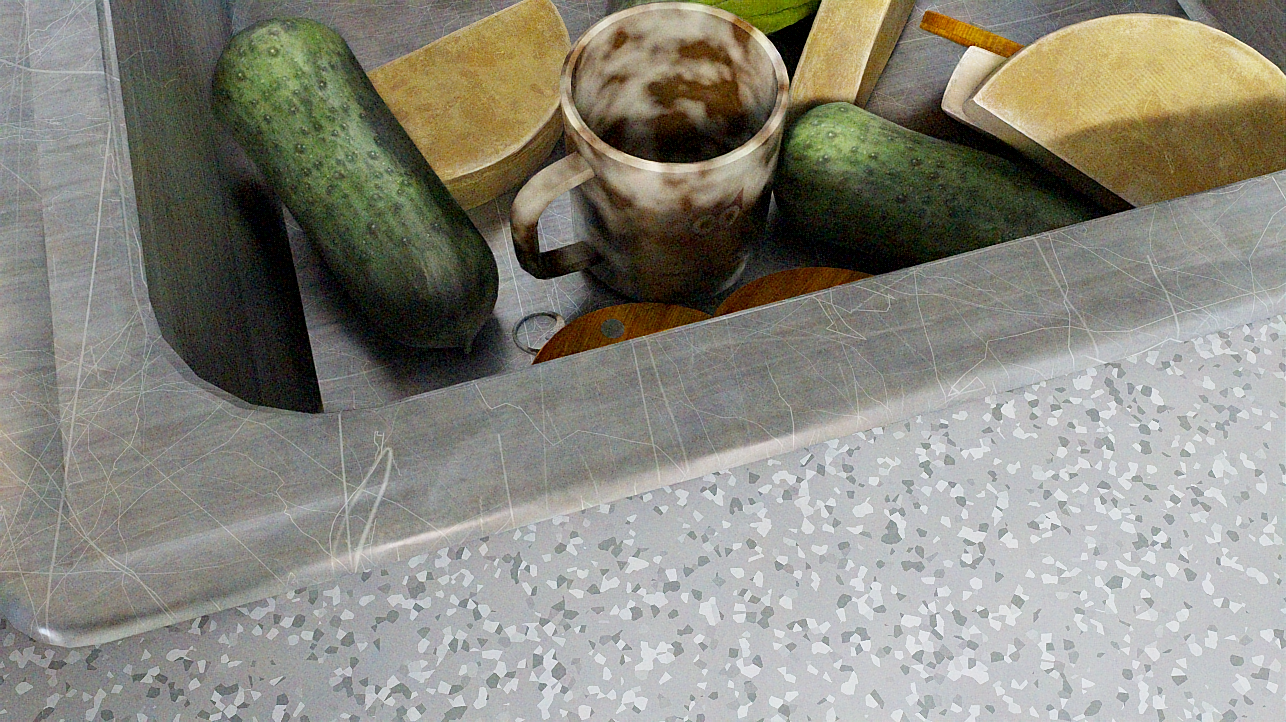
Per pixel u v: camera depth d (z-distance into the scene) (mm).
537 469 284
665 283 495
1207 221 323
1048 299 310
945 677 265
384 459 287
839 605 273
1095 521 283
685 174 436
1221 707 262
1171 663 267
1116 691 264
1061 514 284
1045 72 453
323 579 275
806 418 291
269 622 270
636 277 495
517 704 262
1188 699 263
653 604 273
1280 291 310
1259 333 308
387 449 289
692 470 287
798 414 292
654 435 289
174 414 293
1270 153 445
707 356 302
